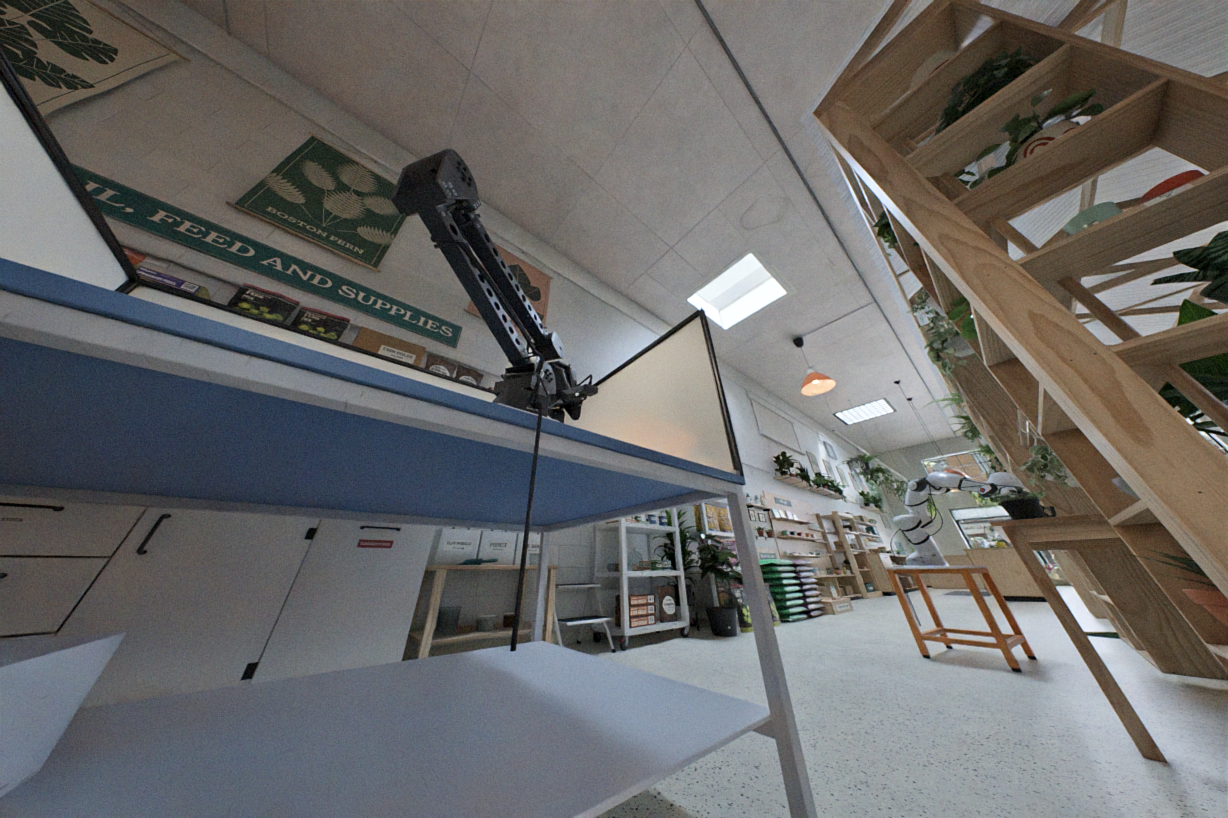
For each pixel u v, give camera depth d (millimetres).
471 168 3485
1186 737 967
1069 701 1236
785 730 660
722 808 705
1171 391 1625
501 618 2165
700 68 2814
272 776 498
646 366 1524
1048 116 884
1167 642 1554
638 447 705
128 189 1819
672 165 3483
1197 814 669
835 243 4344
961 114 1064
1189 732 995
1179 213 687
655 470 725
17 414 486
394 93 2935
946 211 954
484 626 1790
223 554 1168
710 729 626
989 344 1083
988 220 993
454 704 765
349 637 1287
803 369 7067
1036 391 1091
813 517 6403
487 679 943
